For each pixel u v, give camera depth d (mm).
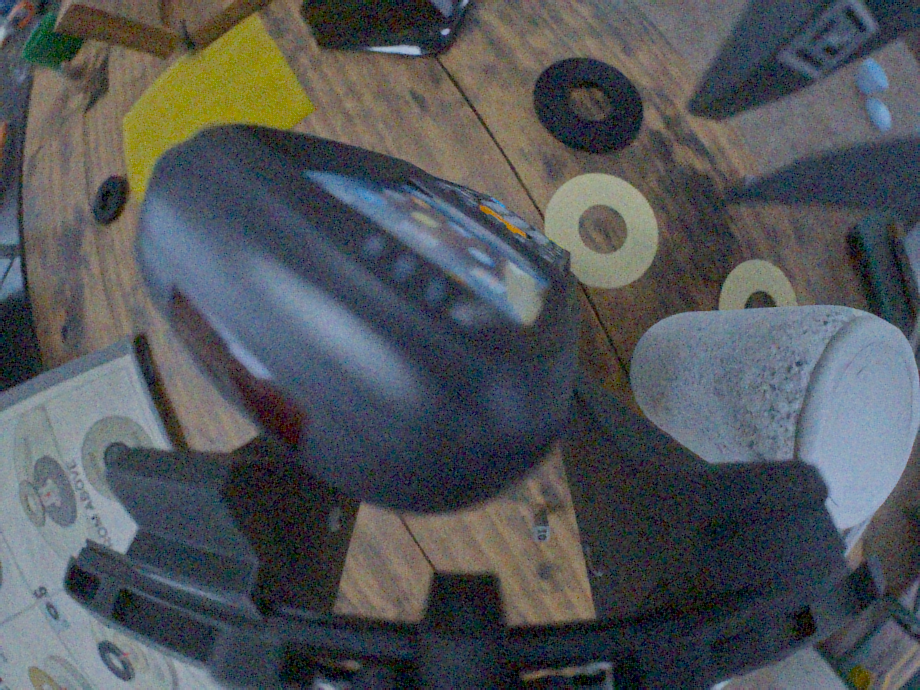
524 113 248
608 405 94
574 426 103
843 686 666
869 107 854
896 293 778
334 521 86
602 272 249
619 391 254
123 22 170
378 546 276
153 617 53
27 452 182
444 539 271
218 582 52
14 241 309
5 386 325
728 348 130
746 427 107
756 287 238
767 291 237
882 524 971
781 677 960
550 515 263
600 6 234
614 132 234
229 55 262
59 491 194
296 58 259
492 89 248
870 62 738
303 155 72
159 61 271
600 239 249
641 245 246
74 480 207
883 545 971
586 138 236
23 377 316
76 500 203
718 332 145
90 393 239
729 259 241
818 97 906
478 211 130
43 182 297
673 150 240
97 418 239
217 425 282
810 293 235
